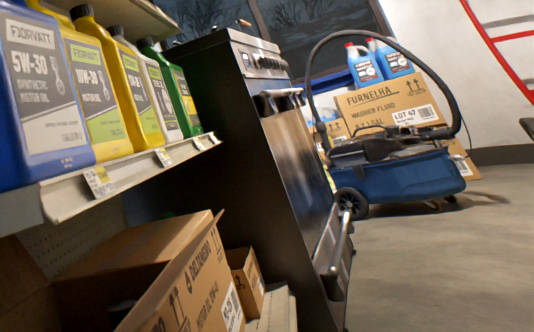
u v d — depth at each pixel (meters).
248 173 1.497
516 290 1.532
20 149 0.500
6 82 0.520
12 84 0.527
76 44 0.784
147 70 1.158
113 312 0.677
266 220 1.456
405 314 1.424
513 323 1.376
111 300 0.867
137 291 0.851
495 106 3.092
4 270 0.863
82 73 0.762
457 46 3.202
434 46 3.250
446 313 1.413
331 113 3.286
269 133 1.535
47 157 0.537
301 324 1.378
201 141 1.252
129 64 0.980
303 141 1.981
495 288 1.540
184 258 0.618
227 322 1.024
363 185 2.448
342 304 1.505
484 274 1.625
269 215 1.453
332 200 2.044
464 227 2.041
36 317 0.844
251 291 1.198
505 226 2.018
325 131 2.784
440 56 3.229
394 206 2.553
